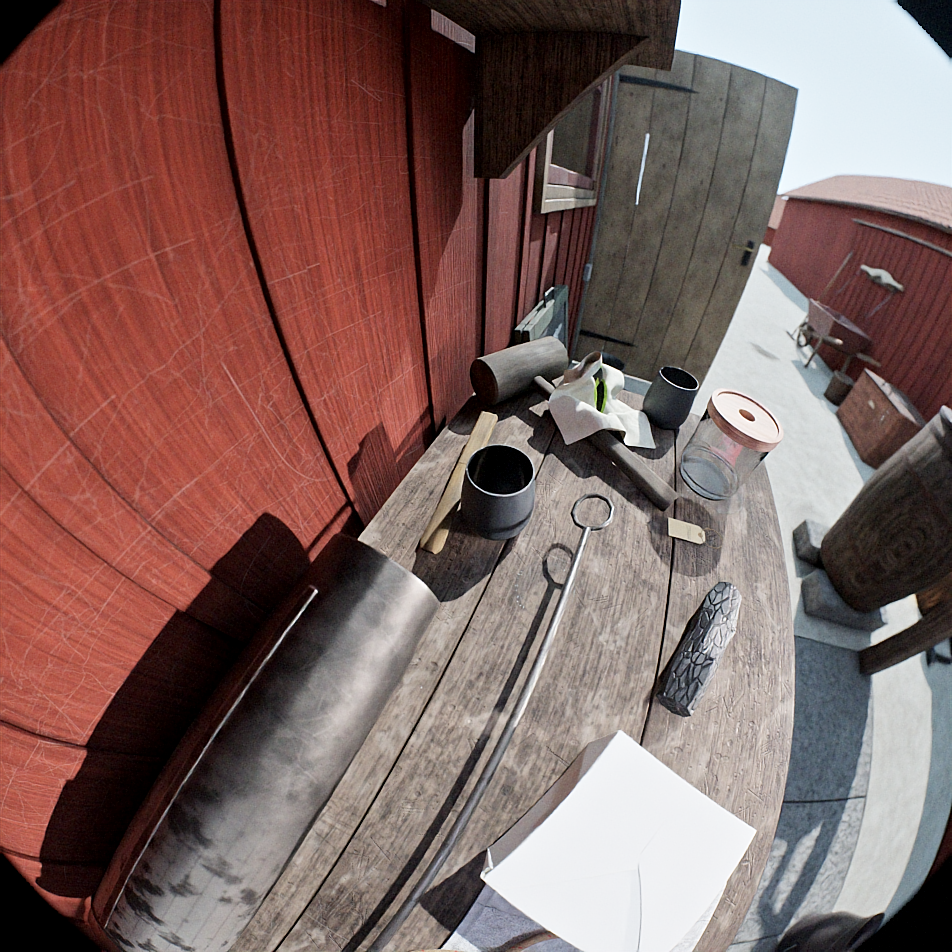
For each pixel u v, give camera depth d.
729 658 0.260
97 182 0.064
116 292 0.102
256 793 0.114
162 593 0.165
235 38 0.067
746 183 1.032
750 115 0.780
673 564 0.344
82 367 0.097
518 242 0.605
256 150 0.129
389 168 0.242
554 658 0.279
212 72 0.076
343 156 0.194
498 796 0.193
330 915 0.099
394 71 0.179
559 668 0.272
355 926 0.095
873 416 1.516
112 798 0.089
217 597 0.215
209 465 0.195
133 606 0.148
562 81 0.228
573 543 0.368
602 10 0.127
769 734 0.195
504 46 0.214
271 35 0.082
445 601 0.320
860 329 2.134
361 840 0.158
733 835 0.104
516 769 0.209
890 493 0.655
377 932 0.094
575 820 0.135
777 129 0.753
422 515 0.394
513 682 0.264
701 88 0.802
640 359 1.995
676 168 1.156
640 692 0.250
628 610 0.309
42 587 0.083
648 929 0.063
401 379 0.403
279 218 0.170
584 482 0.433
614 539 0.371
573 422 0.468
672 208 1.309
